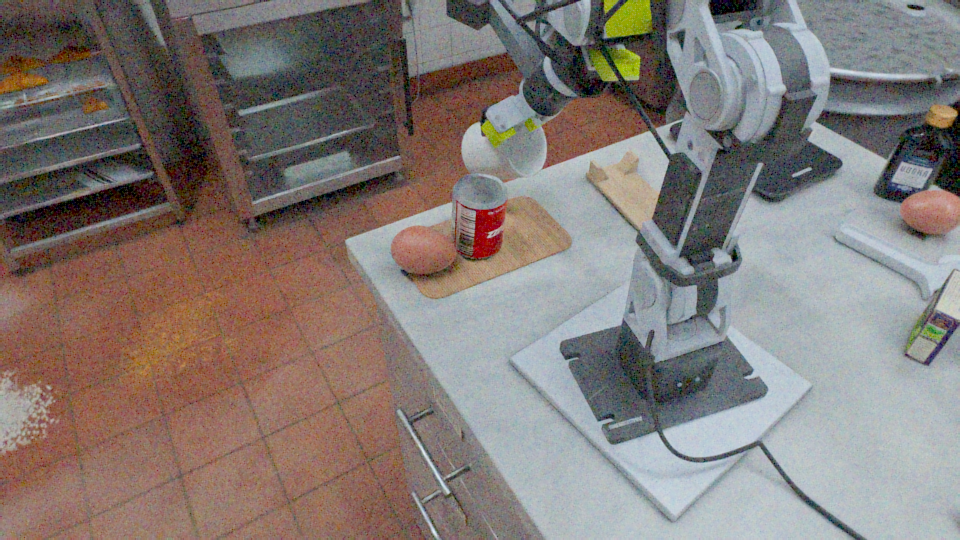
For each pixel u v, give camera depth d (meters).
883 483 0.582
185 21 1.629
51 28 1.957
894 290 0.769
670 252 0.522
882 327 0.724
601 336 0.681
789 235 0.842
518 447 0.603
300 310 1.906
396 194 2.340
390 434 1.601
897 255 0.799
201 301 1.925
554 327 0.715
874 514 0.560
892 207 0.891
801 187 0.922
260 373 1.733
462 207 0.735
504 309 0.734
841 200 0.901
